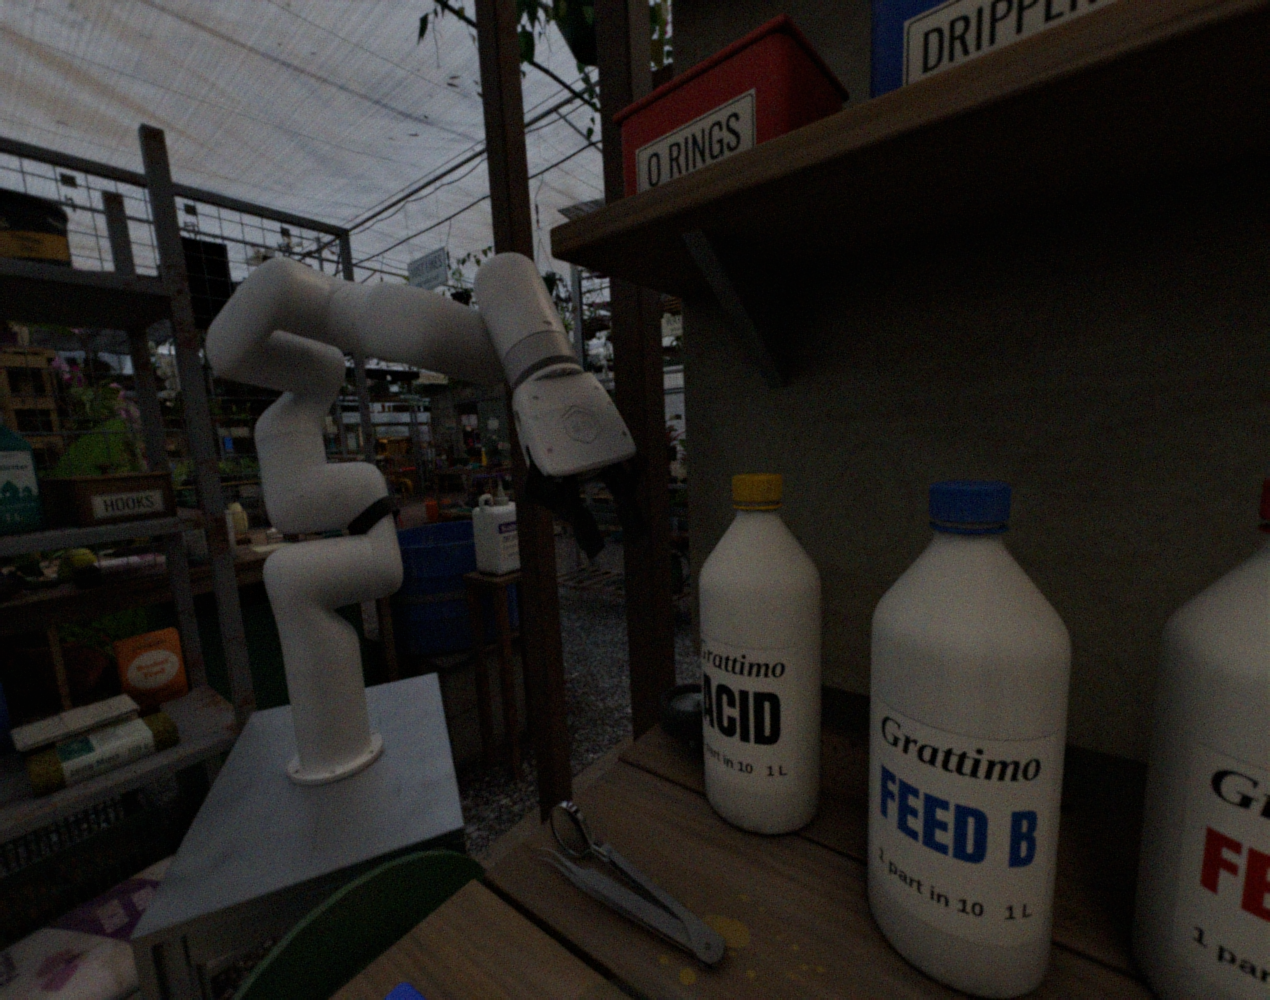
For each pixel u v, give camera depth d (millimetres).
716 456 516
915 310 397
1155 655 343
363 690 784
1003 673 229
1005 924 246
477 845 1573
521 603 2040
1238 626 215
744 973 275
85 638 2476
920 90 233
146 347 1233
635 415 665
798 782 359
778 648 343
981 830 241
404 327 523
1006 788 236
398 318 527
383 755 789
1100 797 418
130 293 955
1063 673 235
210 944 540
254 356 674
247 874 579
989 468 383
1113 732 362
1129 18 192
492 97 832
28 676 3028
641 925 305
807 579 347
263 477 736
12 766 1029
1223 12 179
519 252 863
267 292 621
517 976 280
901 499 421
